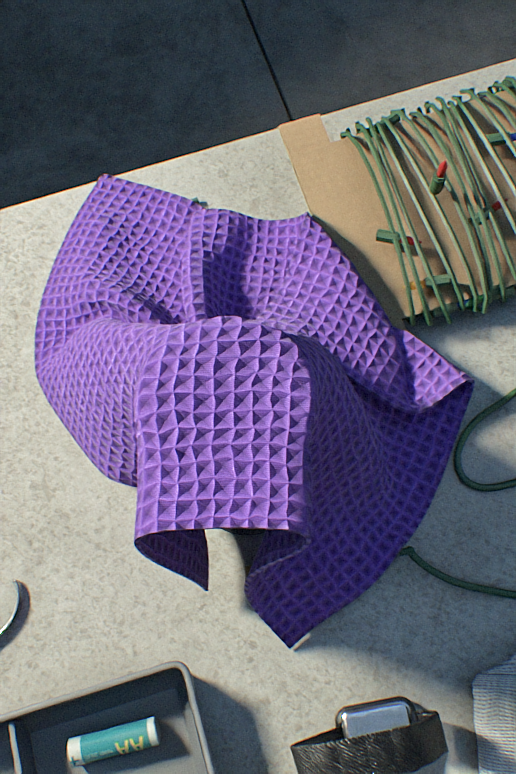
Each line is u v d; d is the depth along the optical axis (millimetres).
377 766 315
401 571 434
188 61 1559
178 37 1585
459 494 447
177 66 1556
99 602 441
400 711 398
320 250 466
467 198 476
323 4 1587
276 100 1504
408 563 435
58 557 453
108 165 1478
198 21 1597
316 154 510
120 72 1563
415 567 434
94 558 451
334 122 554
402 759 321
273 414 317
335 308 456
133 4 1630
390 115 512
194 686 406
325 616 421
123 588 443
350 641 422
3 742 414
